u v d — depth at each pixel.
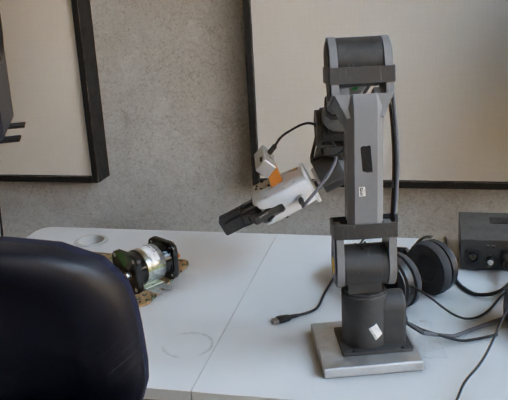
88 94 2.049
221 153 2.103
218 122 2.077
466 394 0.961
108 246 1.535
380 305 1.032
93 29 2.070
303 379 1.016
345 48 0.962
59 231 1.637
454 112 1.860
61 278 0.455
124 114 2.130
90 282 0.463
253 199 1.264
